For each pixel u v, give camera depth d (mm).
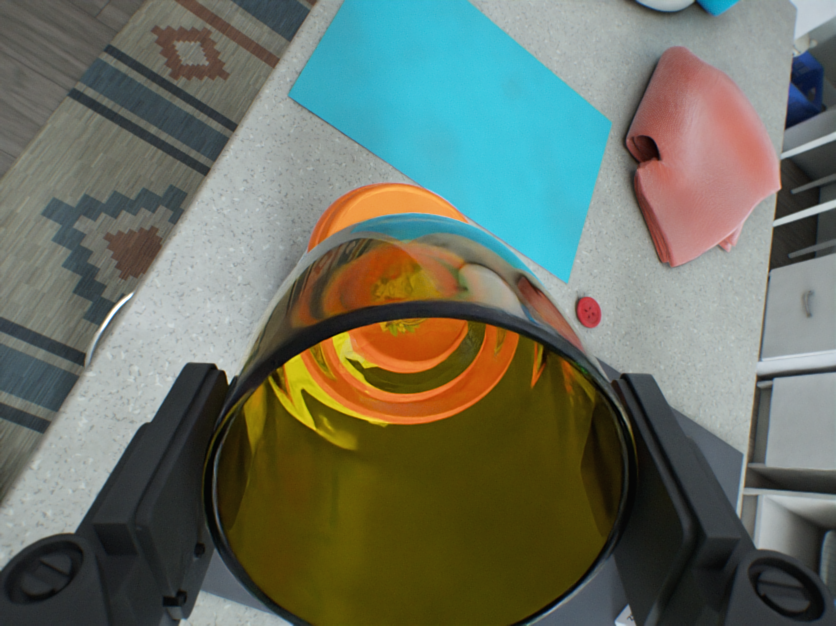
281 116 413
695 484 87
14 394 1039
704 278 624
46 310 1089
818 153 2576
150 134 1250
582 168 561
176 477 90
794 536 1951
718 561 82
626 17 652
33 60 1170
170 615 94
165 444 91
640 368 545
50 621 69
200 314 358
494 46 535
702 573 83
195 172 1282
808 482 1961
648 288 574
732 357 620
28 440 1035
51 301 1096
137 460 88
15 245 1086
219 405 110
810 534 1998
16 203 1100
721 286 636
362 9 468
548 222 523
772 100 782
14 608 70
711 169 642
